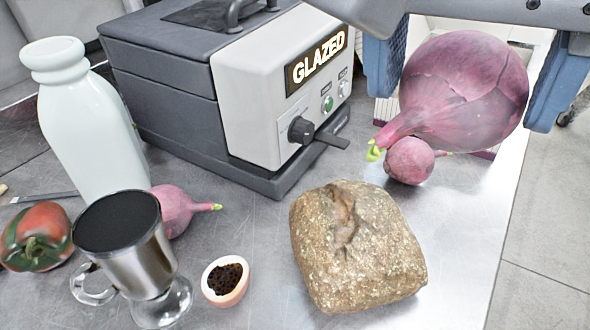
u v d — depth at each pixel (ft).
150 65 1.608
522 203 5.526
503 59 0.615
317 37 1.502
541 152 6.404
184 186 1.847
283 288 1.396
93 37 2.238
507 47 0.635
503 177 1.808
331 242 1.250
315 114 1.732
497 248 1.495
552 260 4.763
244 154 1.621
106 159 1.483
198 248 1.553
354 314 1.308
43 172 1.973
